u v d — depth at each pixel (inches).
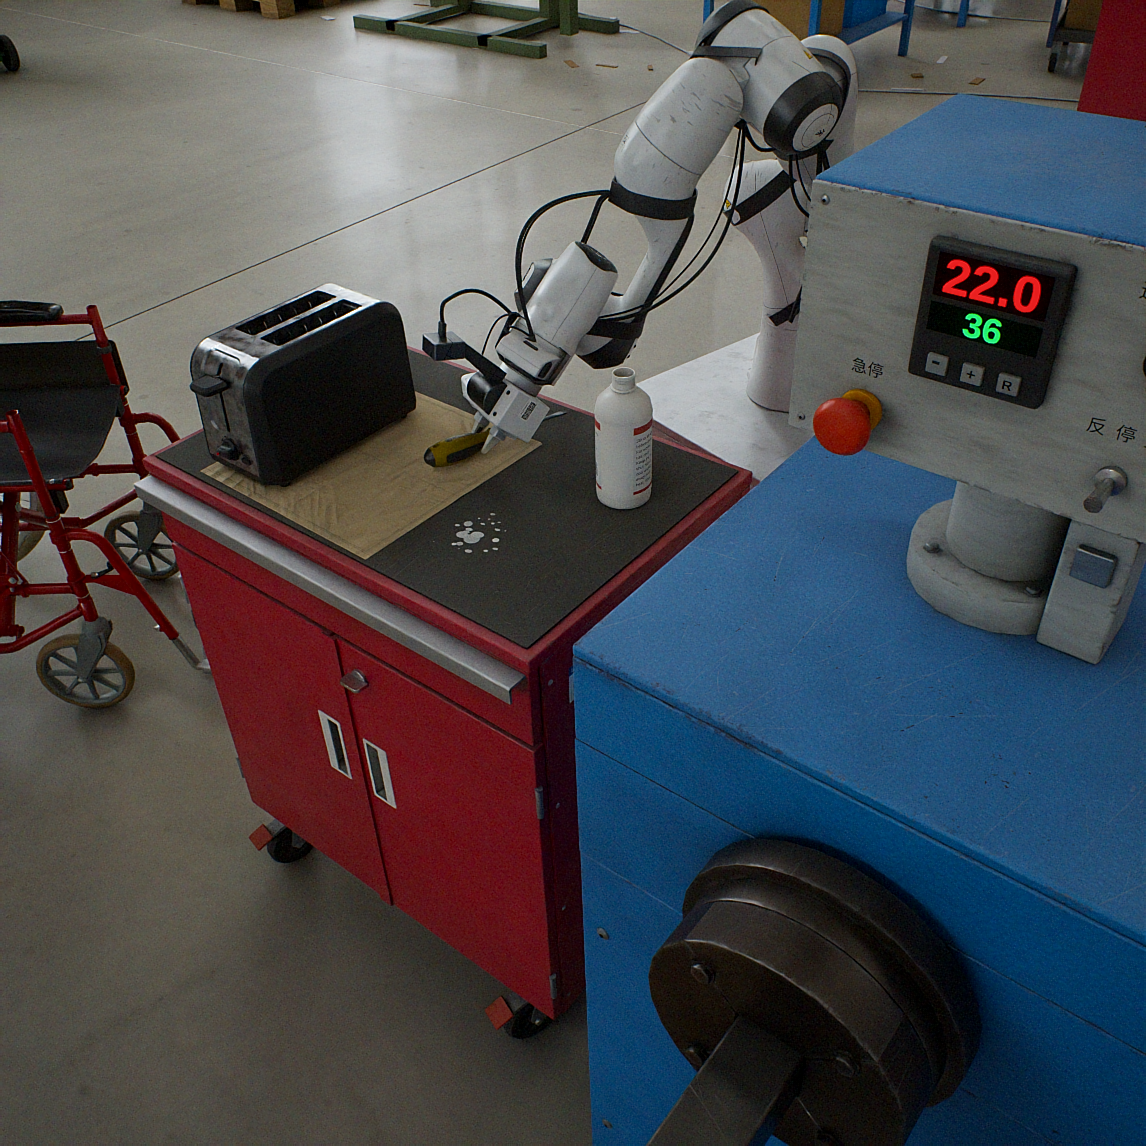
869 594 33.74
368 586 52.41
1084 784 27.68
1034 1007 27.80
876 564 34.89
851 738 29.13
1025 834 26.54
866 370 28.44
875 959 27.61
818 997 26.62
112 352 93.59
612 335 60.43
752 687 30.74
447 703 53.53
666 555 53.75
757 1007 28.44
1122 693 30.13
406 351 60.83
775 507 37.50
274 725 68.65
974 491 31.49
